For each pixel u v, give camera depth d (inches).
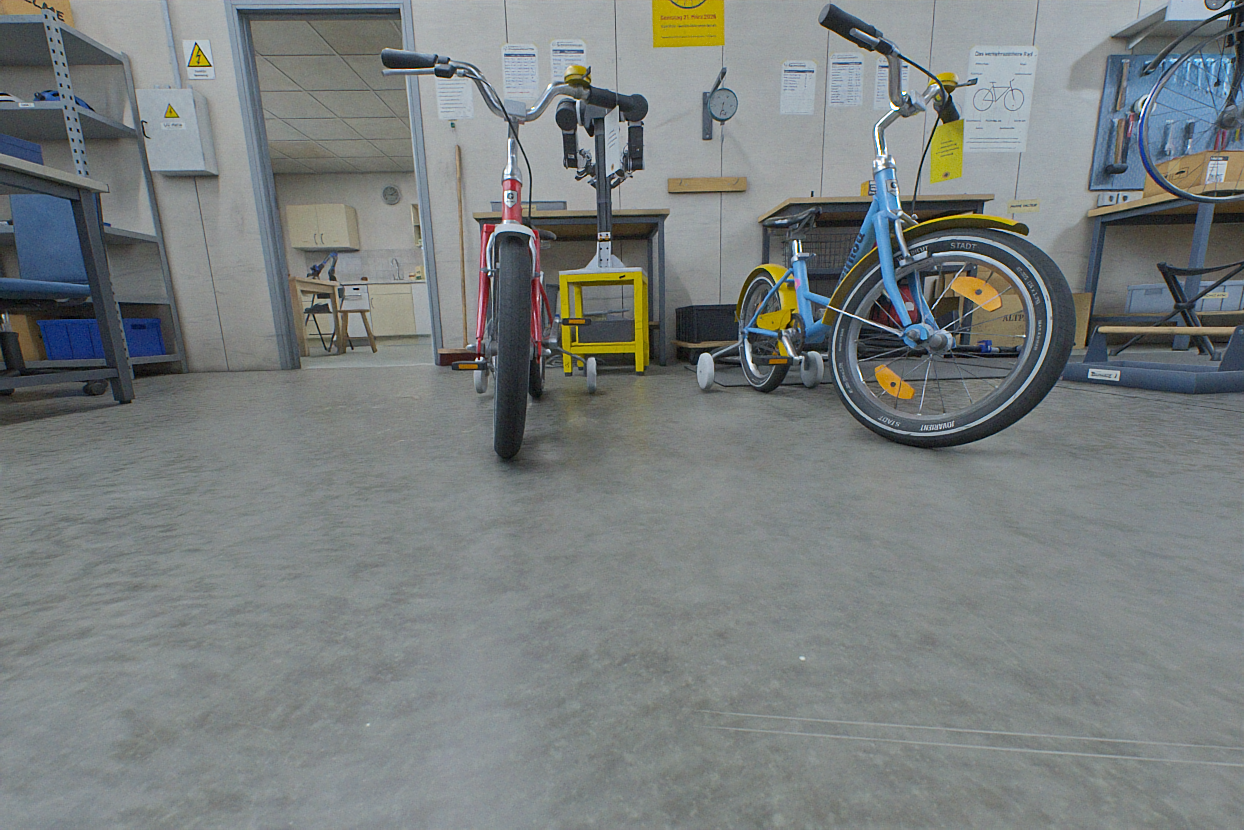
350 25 144.33
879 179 38.00
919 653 13.71
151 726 11.91
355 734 11.50
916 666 13.21
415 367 118.34
